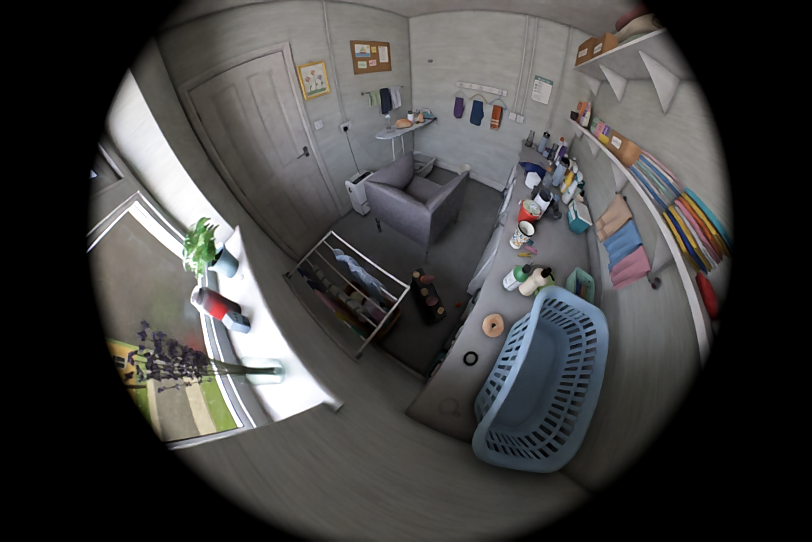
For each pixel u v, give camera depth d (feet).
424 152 8.835
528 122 4.550
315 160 4.576
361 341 3.141
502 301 1.729
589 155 2.548
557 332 1.283
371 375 1.632
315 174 4.805
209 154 1.607
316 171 4.785
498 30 2.471
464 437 0.761
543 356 1.183
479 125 5.974
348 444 0.352
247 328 0.812
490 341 1.453
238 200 2.796
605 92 1.321
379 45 3.599
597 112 1.919
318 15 1.522
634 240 0.778
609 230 1.320
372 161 6.870
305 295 2.893
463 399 1.075
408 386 1.999
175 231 0.613
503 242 2.260
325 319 2.610
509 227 2.430
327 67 2.983
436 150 8.288
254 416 0.313
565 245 2.119
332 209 6.166
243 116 1.989
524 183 3.202
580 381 0.597
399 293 4.783
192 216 0.880
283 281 2.306
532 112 4.166
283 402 0.529
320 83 3.168
